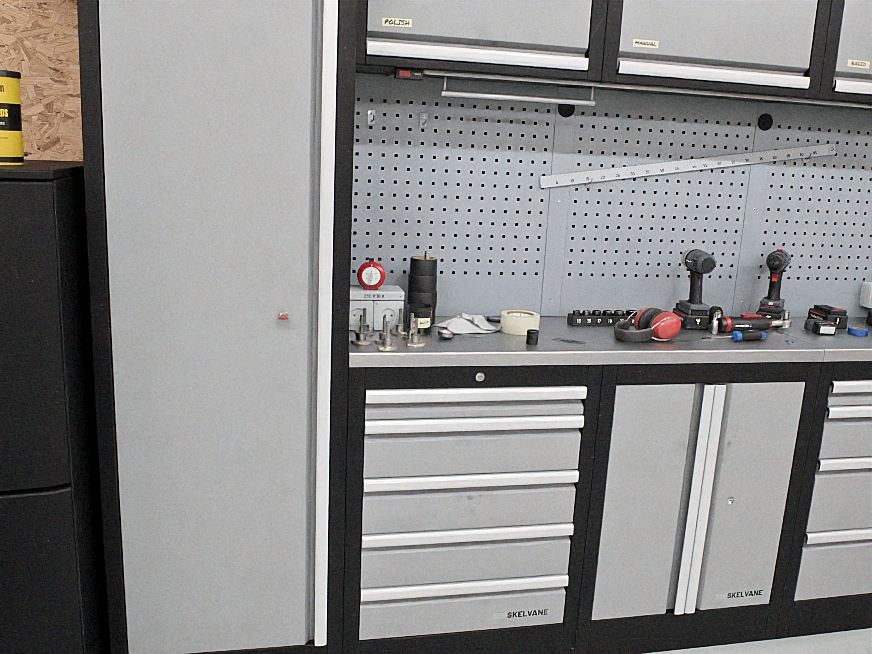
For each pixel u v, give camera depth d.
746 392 2.219
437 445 2.059
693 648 2.392
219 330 1.874
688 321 2.401
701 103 2.449
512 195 2.391
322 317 1.908
